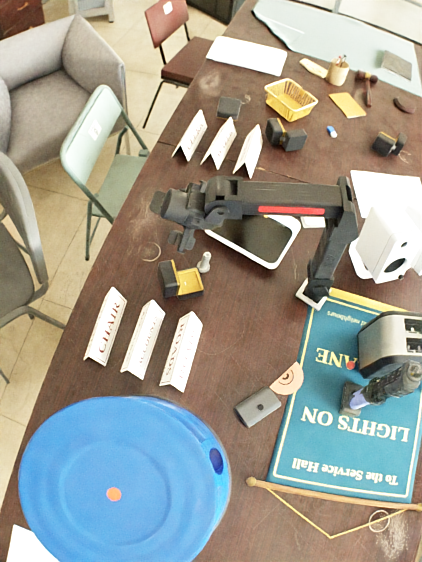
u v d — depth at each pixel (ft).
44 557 2.419
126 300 3.520
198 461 1.721
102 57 5.318
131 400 1.813
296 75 5.287
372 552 2.703
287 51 5.581
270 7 6.308
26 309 4.252
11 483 2.670
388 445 3.161
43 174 7.018
